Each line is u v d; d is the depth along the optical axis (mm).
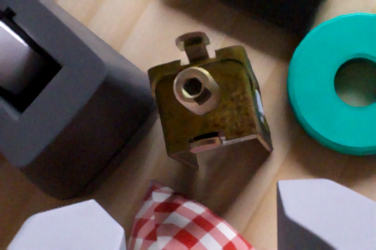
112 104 298
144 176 344
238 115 283
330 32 329
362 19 327
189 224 306
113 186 346
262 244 330
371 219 153
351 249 140
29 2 317
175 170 342
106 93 291
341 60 327
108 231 157
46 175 298
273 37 343
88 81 288
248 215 333
